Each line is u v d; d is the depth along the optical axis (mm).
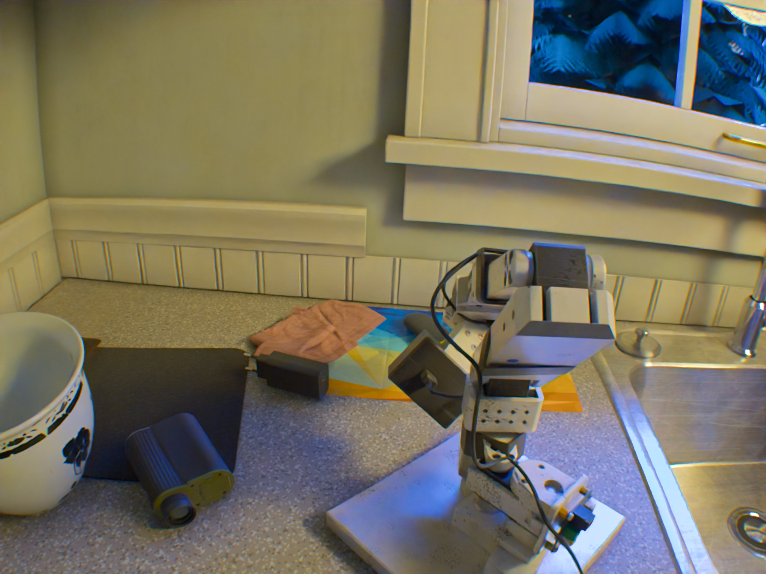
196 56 646
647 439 501
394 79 641
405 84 643
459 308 428
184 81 661
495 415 366
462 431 408
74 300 734
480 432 382
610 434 516
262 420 526
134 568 346
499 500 352
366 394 574
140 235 752
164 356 613
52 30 635
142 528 384
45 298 734
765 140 677
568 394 581
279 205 713
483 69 610
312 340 633
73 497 400
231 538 388
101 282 794
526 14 656
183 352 624
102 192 738
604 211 668
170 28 631
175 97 671
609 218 671
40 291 751
